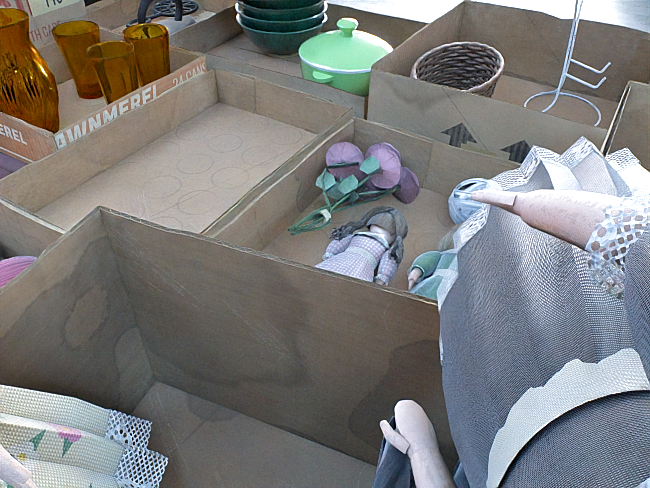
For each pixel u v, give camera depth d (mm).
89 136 713
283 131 839
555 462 110
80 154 710
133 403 472
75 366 385
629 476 90
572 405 120
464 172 687
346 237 606
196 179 740
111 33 957
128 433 313
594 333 135
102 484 265
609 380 121
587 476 98
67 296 359
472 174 683
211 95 888
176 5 1075
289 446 450
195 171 755
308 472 434
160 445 449
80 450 262
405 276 606
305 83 836
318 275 325
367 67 844
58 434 251
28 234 547
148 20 1125
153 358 471
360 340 347
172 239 356
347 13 1089
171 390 488
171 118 829
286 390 418
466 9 964
